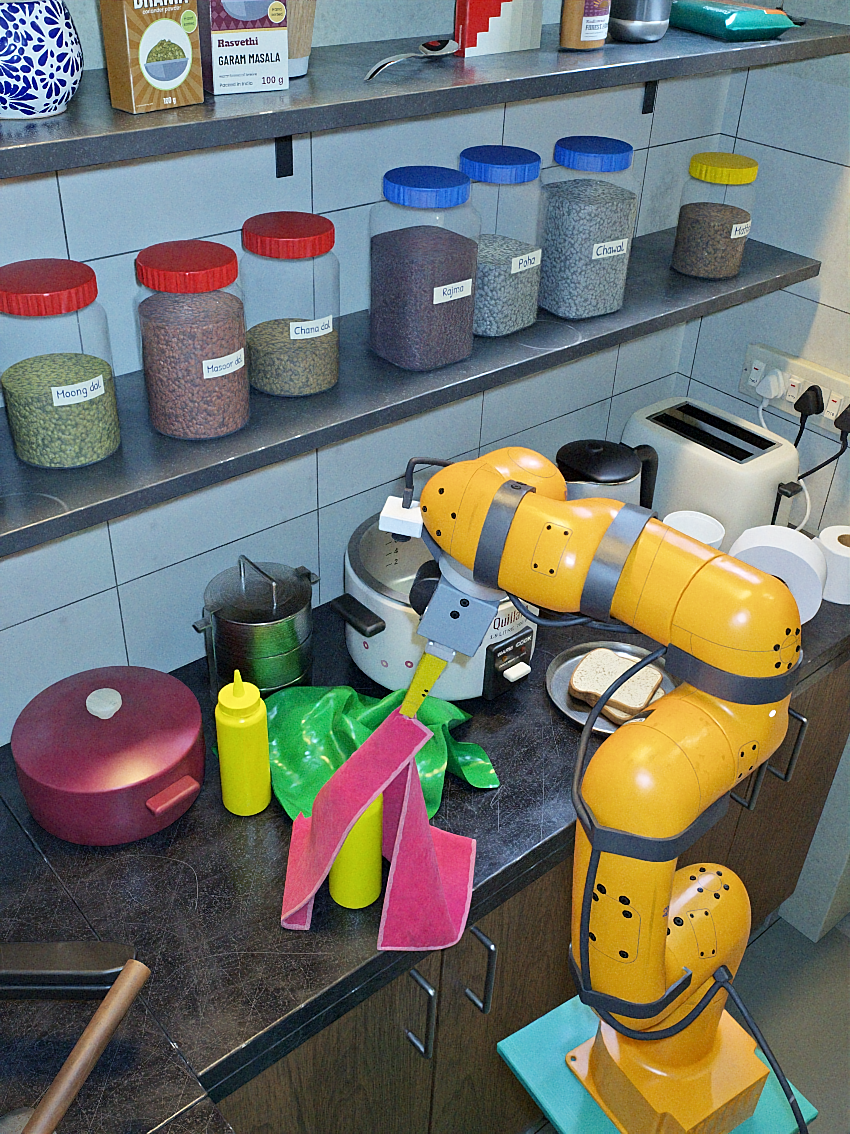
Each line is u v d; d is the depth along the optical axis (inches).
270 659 52.16
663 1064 38.26
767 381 67.44
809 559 59.15
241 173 46.85
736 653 29.03
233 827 48.68
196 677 56.95
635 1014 31.91
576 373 68.42
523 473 34.06
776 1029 78.17
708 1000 34.05
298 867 45.49
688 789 28.71
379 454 60.26
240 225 47.98
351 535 61.78
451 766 50.93
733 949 34.71
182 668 57.50
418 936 43.70
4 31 32.01
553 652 59.78
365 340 51.42
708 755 29.23
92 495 39.06
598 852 29.43
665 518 63.19
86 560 50.79
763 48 51.11
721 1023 40.03
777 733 30.98
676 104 62.99
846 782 76.60
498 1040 58.28
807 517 68.90
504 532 31.42
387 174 46.20
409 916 43.24
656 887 29.43
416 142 52.14
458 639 37.01
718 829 65.58
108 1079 38.85
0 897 45.11
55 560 49.68
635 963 30.94
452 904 45.62
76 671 53.40
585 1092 40.76
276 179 48.10
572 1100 40.48
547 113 56.78
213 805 49.71
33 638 50.86
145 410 44.67
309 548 60.06
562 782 51.72
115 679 50.20
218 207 46.88
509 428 66.60
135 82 34.49
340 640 59.94
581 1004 43.79
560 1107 40.24
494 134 55.09
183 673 57.17
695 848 64.49
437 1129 58.44
